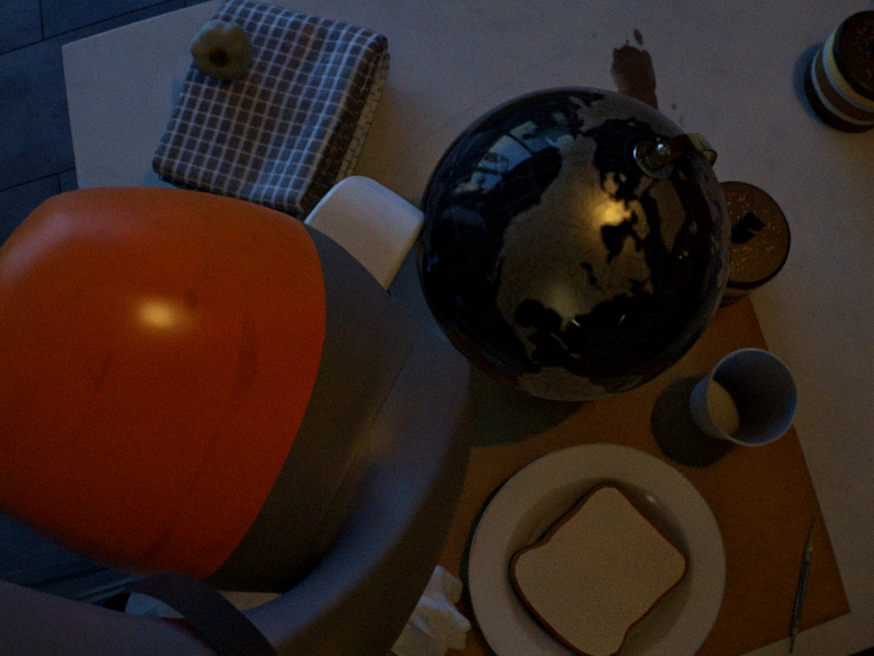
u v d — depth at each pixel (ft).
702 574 2.070
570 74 2.378
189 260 0.741
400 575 0.734
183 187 2.223
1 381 0.690
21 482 0.713
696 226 1.504
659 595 2.049
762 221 2.026
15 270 0.709
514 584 2.073
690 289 1.519
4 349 0.690
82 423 0.696
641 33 2.392
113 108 2.426
